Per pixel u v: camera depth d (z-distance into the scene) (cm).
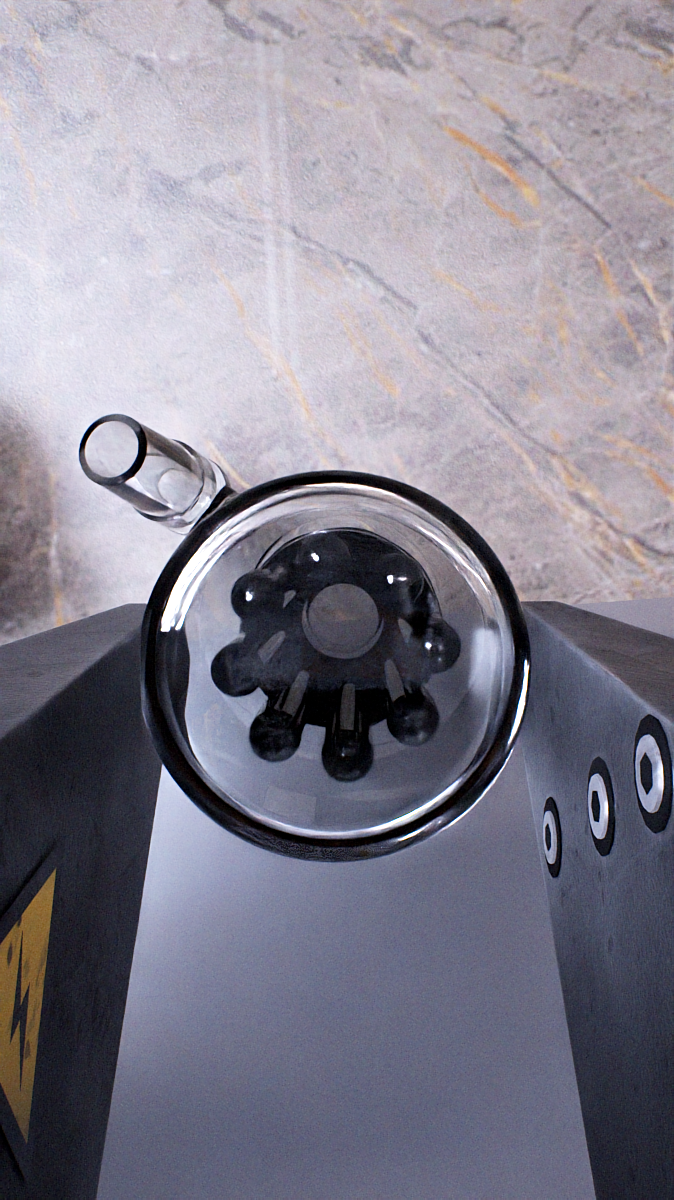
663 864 6.7
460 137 20.3
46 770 7.2
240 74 20.2
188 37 20.2
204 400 20.6
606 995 8.2
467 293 20.4
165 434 20.6
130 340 20.5
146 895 21.2
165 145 20.3
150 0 20.2
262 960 21.2
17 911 6.5
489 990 21.2
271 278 20.4
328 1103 21.4
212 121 20.3
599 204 20.3
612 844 8.0
